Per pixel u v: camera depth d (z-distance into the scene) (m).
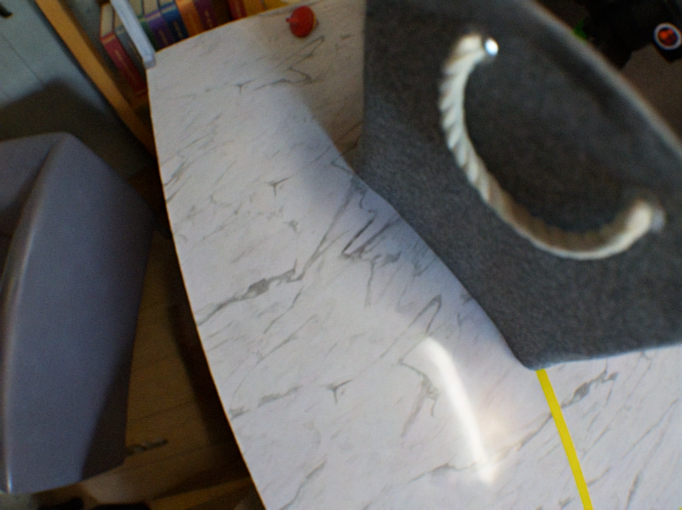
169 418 1.102
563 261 0.251
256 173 0.479
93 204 0.672
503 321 0.398
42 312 0.536
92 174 0.658
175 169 0.482
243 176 0.478
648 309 0.194
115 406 0.767
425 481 0.379
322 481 0.379
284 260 0.448
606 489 0.365
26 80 0.712
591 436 0.387
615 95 0.135
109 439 0.726
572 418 0.395
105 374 0.732
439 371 0.414
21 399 0.464
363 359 0.417
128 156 1.232
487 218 0.306
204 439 1.087
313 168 0.481
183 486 0.853
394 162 0.379
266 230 0.458
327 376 0.412
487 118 0.226
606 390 0.403
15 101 0.739
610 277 0.214
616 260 0.201
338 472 0.382
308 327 0.427
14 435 0.432
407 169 0.366
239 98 0.514
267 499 0.371
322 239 0.455
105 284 0.734
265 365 0.414
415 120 0.298
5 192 0.586
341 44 0.545
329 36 0.550
